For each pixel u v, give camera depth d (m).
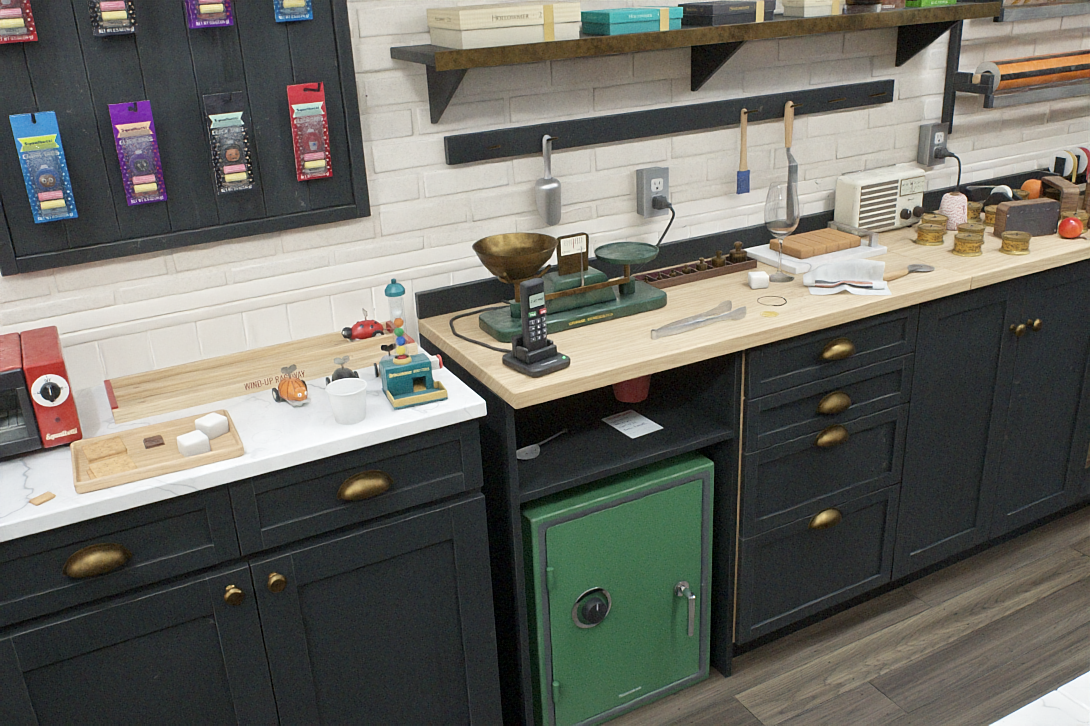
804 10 2.239
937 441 2.492
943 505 2.592
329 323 2.124
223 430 1.683
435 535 1.847
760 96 2.439
